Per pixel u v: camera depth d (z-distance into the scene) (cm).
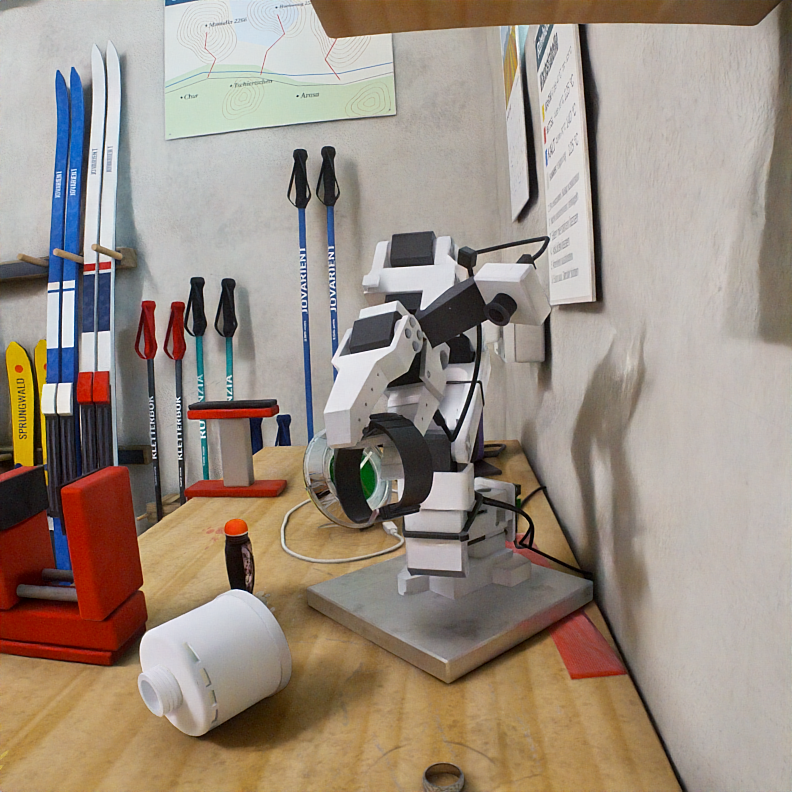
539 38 63.0
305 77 155.5
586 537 58.0
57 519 156.7
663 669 33.5
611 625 47.9
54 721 36.0
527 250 97.8
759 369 22.5
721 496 26.4
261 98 157.2
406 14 18.4
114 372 157.2
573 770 30.8
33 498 46.7
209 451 170.7
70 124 164.4
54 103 163.6
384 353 34.8
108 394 153.8
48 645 43.7
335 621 50.5
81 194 165.7
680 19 18.4
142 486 174.0
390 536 70.7
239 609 37.7
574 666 41.2
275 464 109.7
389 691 40.0
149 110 161.1
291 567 62.6
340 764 32.7
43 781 30.2
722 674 26.7
